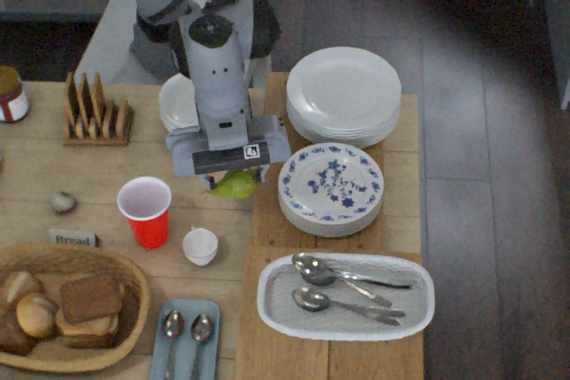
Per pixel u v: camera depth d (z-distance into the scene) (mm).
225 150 1687
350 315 1705
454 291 2786
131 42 2414
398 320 1695
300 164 1908
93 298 1753
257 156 1680
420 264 1774
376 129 1957
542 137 3128
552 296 2773
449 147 3104
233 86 1634
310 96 1997
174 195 2006
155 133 2106
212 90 1628
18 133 2109
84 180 2030
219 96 1639
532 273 2820
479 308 2751
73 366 1702
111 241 1938
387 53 3355
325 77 2029
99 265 1867
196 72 1616
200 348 1790
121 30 2453
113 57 2396
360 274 1733
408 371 1645
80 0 3335
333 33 3414
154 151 2076
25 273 1839
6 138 2100
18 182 2028
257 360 1659
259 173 1801
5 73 2077
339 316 1705
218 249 1927
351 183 1889
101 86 2059
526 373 2627
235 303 1853
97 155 2070
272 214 1898
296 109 1957
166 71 2355
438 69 3309
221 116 1660
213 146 1643
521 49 3367
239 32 1681
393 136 2098
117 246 1931
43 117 2136
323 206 1857
